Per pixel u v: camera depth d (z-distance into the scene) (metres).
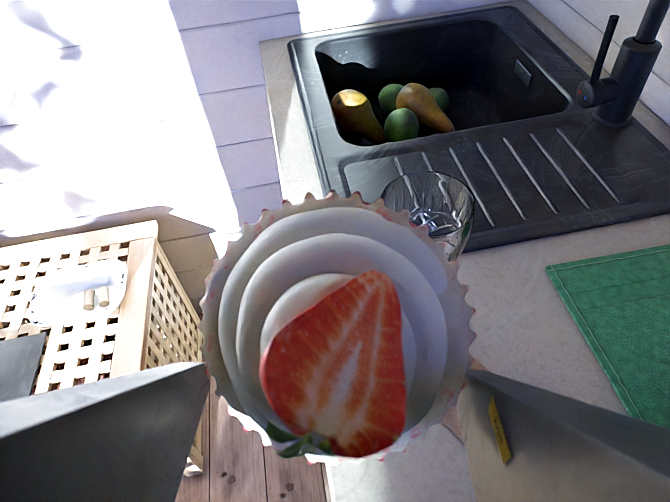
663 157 0.648
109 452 0.077
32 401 0.073
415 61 1.008
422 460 0.421
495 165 0.669
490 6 1.006
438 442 0.430
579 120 0.716
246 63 1.015
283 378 0.079
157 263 1.254
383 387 0.086
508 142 0.696
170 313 1.273
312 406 0.079
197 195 1.252
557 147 0.685
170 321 1.257
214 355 0.118
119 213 1.249
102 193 1.192
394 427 0.083
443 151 0.698
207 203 1.279
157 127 1.088
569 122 0.719
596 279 0.528
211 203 1.281
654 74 0.723
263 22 0.961
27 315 1.061
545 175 0.648
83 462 0.070
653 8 0.590
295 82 0.861
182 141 1.127
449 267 0.114
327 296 0.089
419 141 0.710
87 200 1.200
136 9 0.901
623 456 0.051
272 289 0.100
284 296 0.096
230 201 1.288
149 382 0.092
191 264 1.443
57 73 0.961
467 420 0.116
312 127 0.751
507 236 0.574
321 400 0.080
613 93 0.662
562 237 0.577
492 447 0.096
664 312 0.495
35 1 0.862
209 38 0.964
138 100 1.032
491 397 0.096
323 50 0.951
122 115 1.051
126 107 1.042
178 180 1.205
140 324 1.021
